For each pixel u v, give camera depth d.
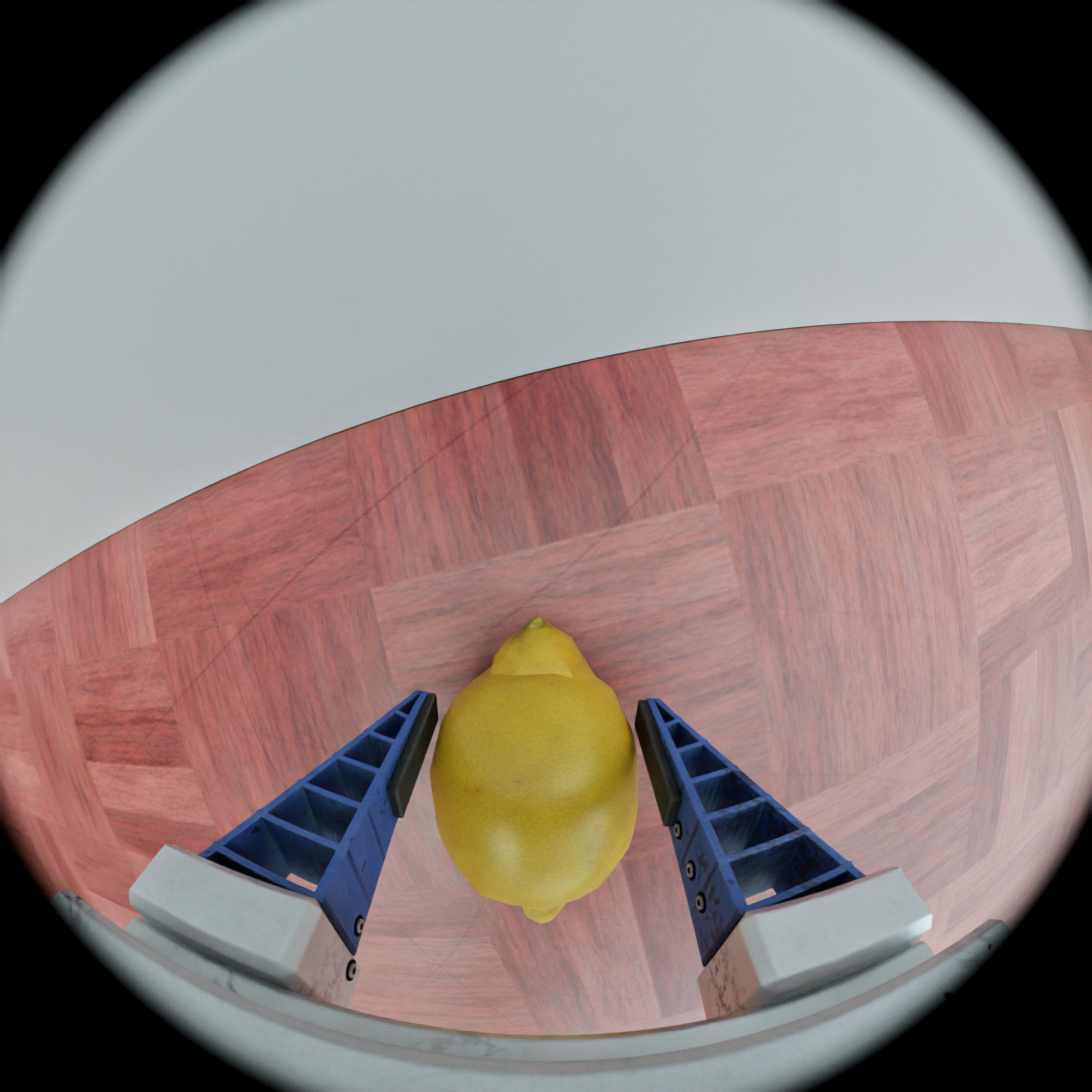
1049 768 0.097
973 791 0.101
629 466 0.118
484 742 0.073
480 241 0.063
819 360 0.118
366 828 0.052
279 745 0.116
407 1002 0.105
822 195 0.056
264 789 0.115
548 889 0.065
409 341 0.088
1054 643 0.103
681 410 0.118
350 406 0.109
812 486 0.115
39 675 0.124
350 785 0.066
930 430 0.114
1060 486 0.108
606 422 0.119
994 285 0.083
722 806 0.067
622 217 0.063
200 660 0.119
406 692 0.116
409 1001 0.106
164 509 0.124
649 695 0.113
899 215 0.059
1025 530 0.109
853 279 0.089
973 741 0.104
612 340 0.111
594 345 0.112
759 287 0.092
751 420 0.117
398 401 0.115
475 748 0.073
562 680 0.083
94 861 0.115
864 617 0.111
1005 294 0.088
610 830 0.070
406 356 0.093
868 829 0.104
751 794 0.060
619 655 0.114
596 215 0.061
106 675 0.121
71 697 0.122
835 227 0.066
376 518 0.120
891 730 0.107
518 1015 0.104
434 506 0.119
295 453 0.123
